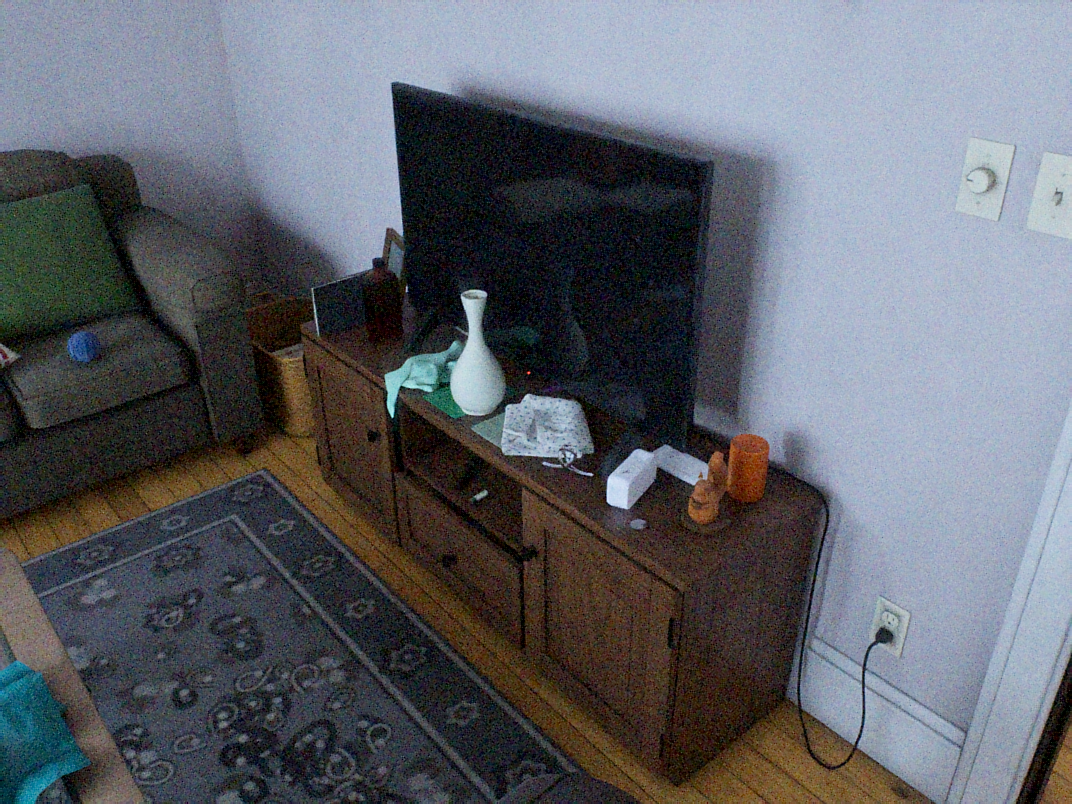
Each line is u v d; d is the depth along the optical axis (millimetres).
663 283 1667
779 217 1671
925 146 1416
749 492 1730
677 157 1547
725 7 1616
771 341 1778
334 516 2656
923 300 1502
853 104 1487
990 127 1330
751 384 1854
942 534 1615
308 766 1887
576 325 1902
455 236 2148
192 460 2924
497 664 2143
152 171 3297
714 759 1901
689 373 1691
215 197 3481
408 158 2199
